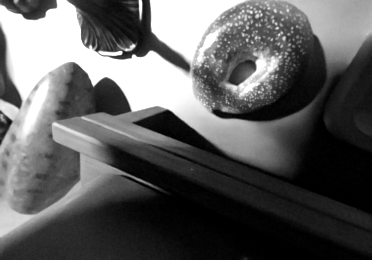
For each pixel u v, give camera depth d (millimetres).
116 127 84
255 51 118
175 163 67
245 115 157
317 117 141
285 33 104
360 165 143
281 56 111
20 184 147
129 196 73
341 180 152
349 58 122
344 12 114
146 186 87
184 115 175
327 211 66
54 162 153
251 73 144
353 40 118
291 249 74
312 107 139
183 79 163
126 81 182
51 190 164
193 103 168
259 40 111
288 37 105
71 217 57
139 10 145
